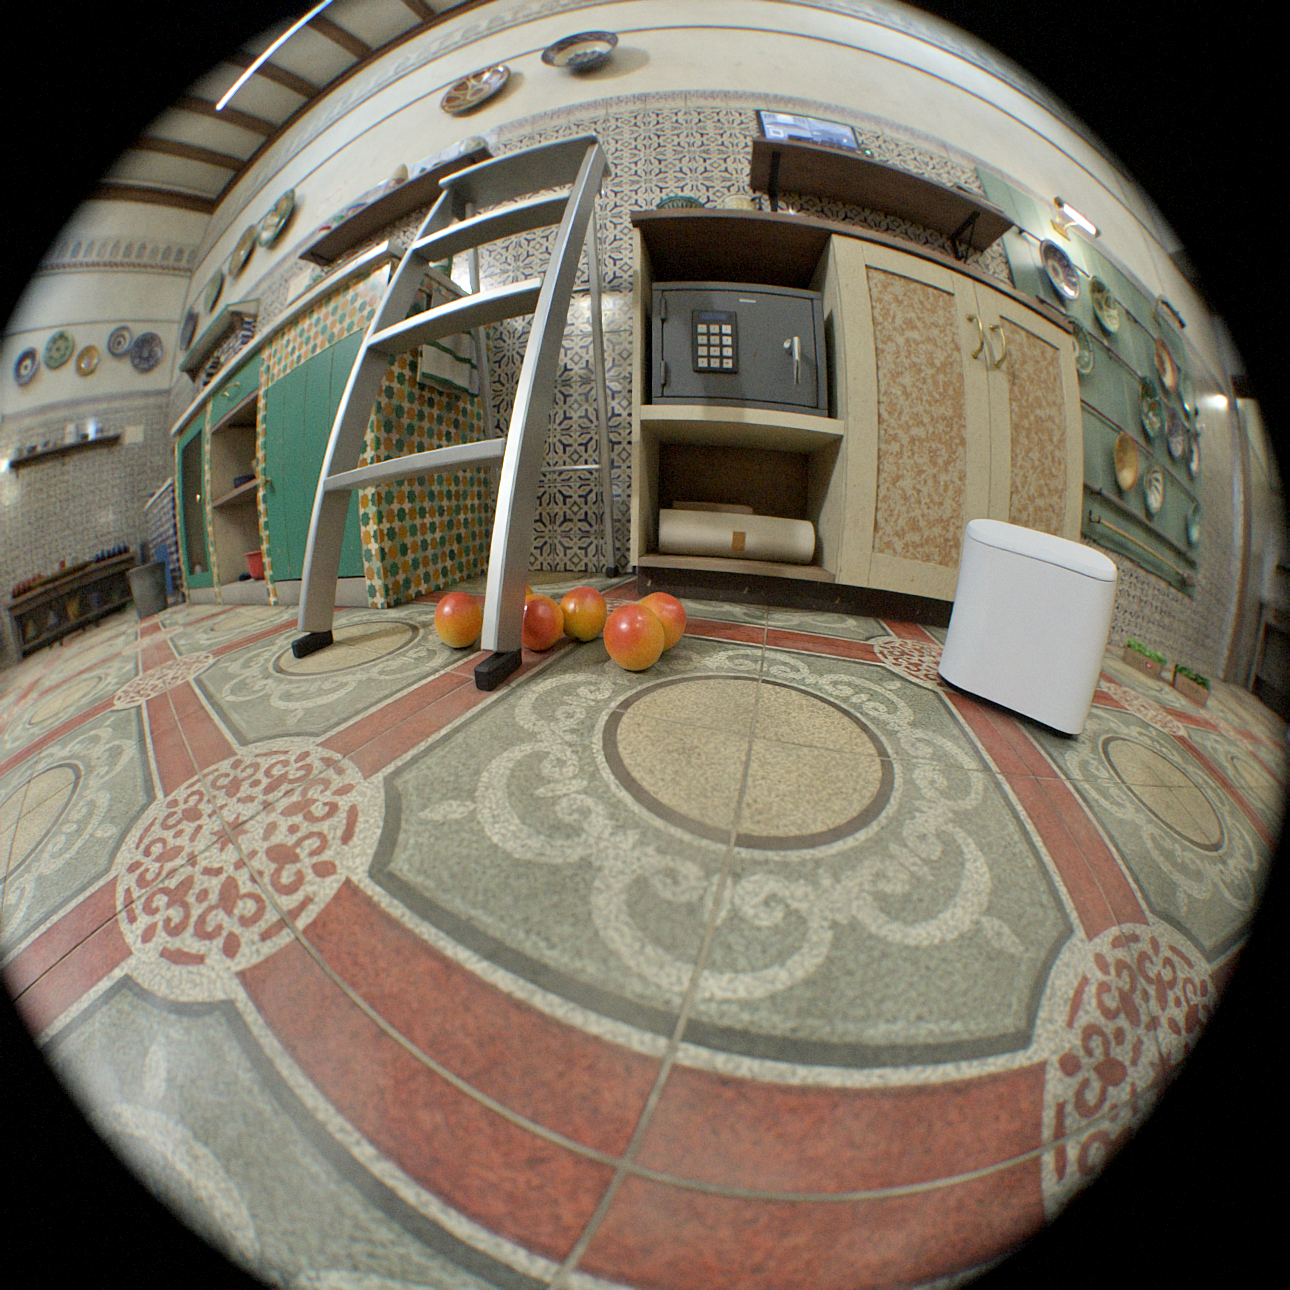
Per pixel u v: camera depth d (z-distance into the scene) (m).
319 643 0.557
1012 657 0.335
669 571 0.873
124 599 1.402
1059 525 0.520
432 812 0.252
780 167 0.526
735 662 0.529
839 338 0.586
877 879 0.189
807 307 0.585
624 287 0.887
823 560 0.838
